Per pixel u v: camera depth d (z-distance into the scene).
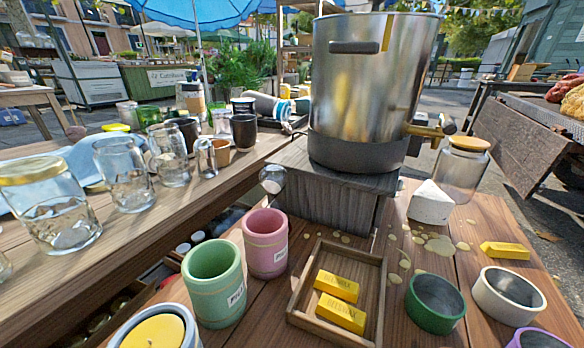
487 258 0.444
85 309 0.367
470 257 0.445
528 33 7.182
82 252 0.338
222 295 0.288
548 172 1.205
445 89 9.288
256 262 0.371
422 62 0.361
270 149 0.715
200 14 3.157
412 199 0.526
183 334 0.225
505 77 3.083
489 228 0.522
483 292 0.348
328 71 0.383
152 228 0.391
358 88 0.365
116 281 0.400
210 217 0.584
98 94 4.778
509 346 0.288
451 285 0.339
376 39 0.329
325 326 0.299
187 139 0.607
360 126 0.392
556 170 2.240
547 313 0.353
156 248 0.458
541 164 1.256
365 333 0.314
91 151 0.540
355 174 0.457
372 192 0.421
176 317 0.238
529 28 7.132
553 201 2.042
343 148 0.418
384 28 0.321
